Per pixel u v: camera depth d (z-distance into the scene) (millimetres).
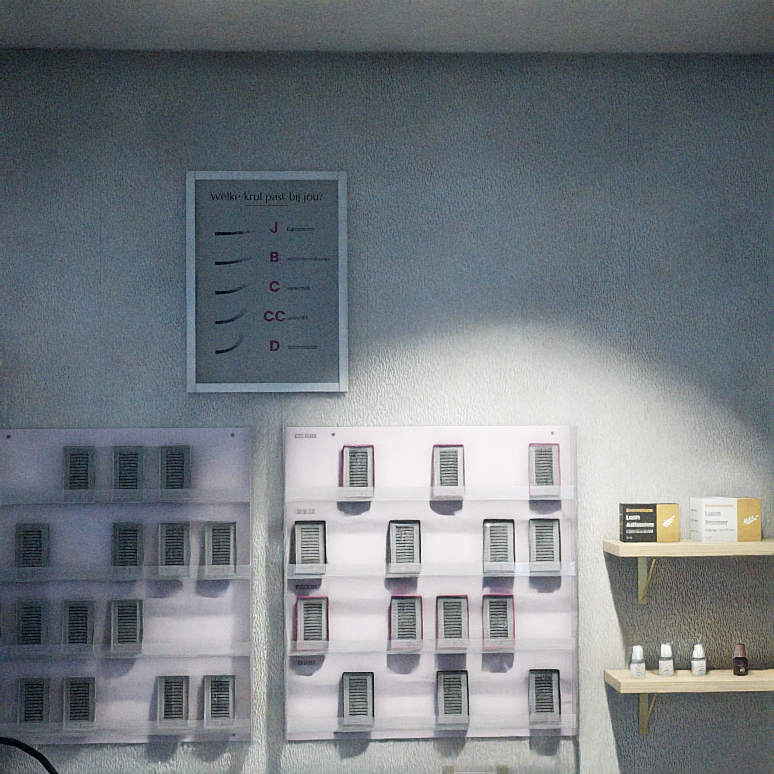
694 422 3706
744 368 3715
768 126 3727
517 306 3690
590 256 3700
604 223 3703
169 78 3657
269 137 3666
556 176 3699
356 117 3678
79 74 3646
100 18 3360
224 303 3647
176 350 3647
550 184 3698
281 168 3667
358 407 3666
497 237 3690
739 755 3698
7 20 3373
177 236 3652
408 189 3681
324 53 3676
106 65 3650
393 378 3672
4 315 3628
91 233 3642
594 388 3696
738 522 3589
